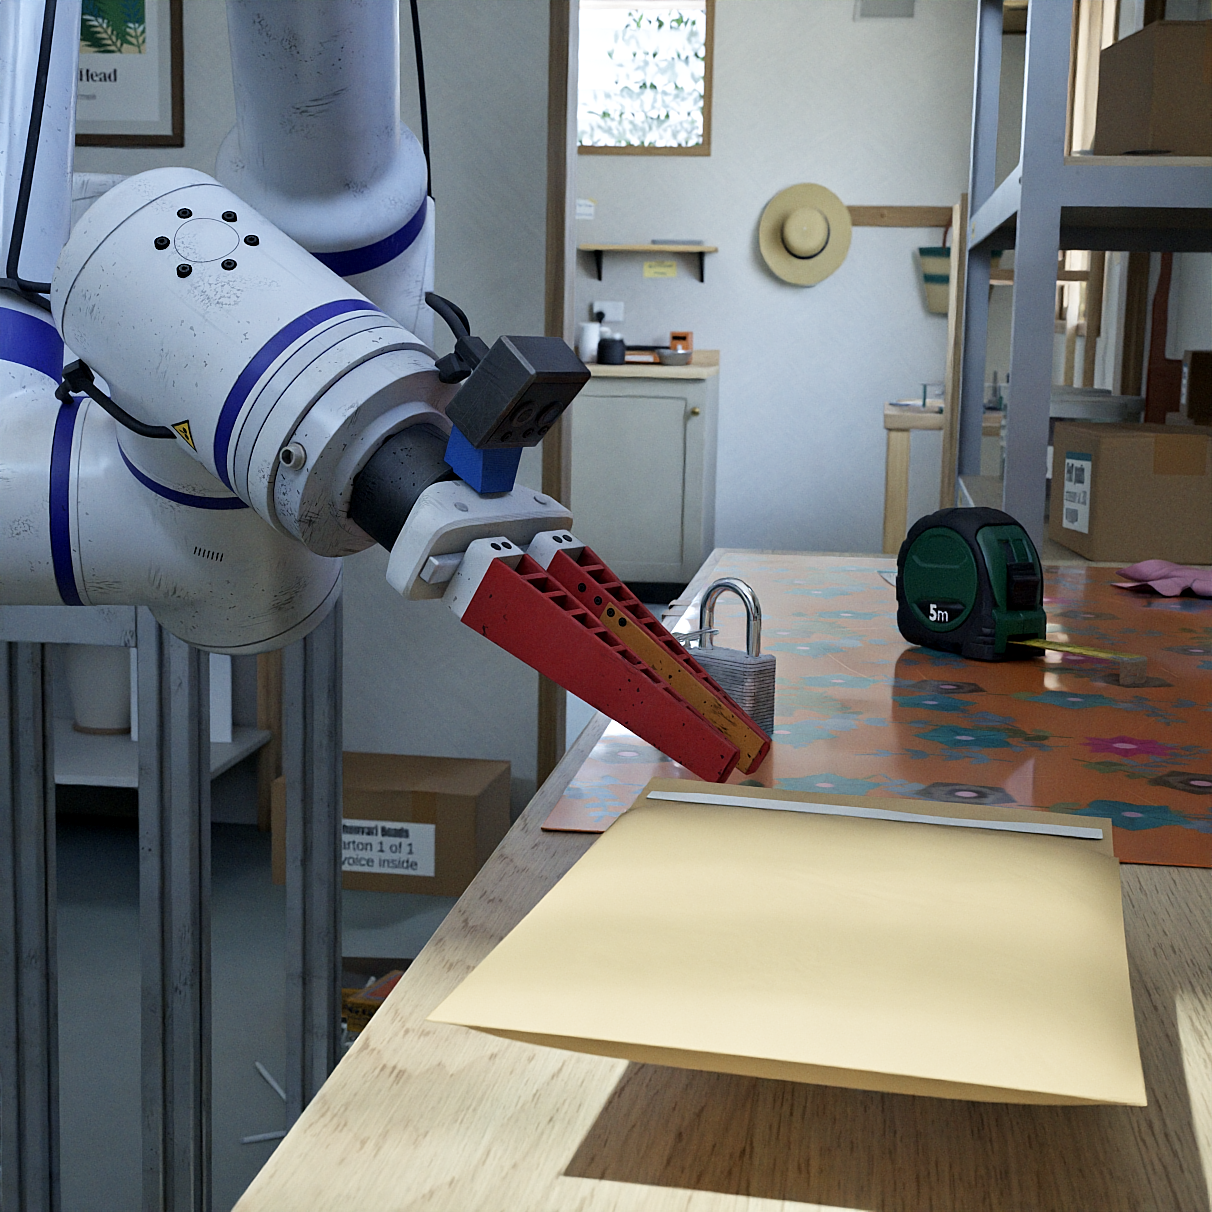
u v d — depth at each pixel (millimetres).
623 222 8026
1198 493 1862
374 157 1446
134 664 4078
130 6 4099
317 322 821
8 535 925
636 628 795
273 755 4232
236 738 4145
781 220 7892
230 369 818
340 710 1794
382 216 1471
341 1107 513
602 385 7545
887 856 533
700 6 8019
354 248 1473
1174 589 1487
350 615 4230
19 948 1852
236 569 940
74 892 3799
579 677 771
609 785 860
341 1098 519
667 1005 431
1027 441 1760
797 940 458
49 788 1847
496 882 716
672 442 7548
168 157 4146
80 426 936
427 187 1635
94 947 3479
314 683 1761
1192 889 728
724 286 8008
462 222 4084
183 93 4115
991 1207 464
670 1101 521
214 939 3535
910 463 8008
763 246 7906
